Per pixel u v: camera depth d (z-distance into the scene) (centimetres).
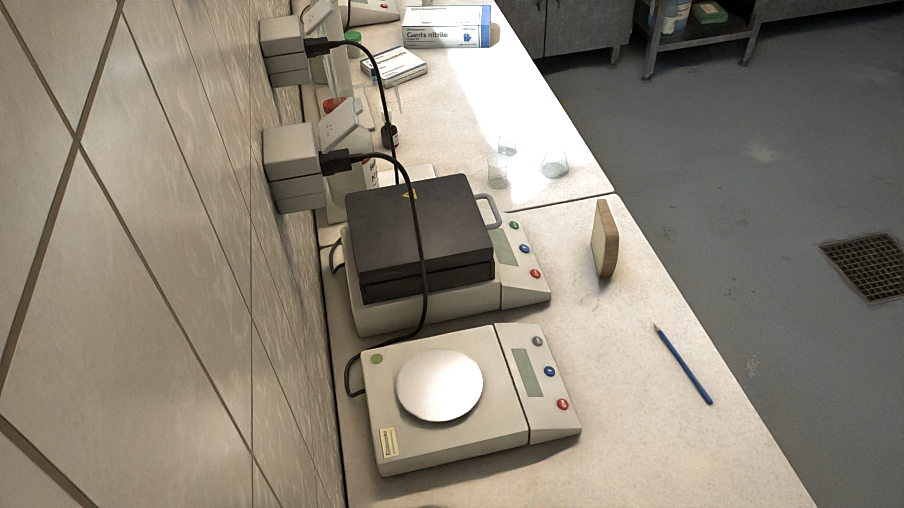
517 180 137.6
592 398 99.6
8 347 17.5
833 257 239.2
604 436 95.1
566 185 135.7
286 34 94.8
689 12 337.6
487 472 92.0
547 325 110.0
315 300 103.5
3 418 16.6
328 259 123.7
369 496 90.4
